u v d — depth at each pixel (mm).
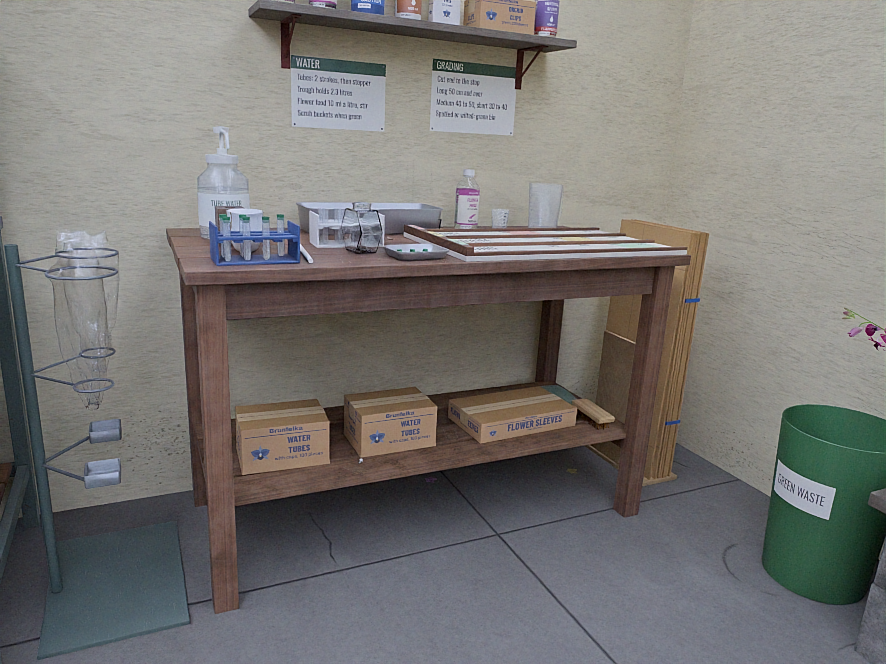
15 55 1596
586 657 1479
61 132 1677
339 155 1983
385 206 2043
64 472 1461
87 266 1381
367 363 2211
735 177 2252
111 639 1449
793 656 1514
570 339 2542
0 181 1652
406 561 1782
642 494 2192
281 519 1945
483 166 2190
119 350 1876
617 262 1723
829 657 1517
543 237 1931
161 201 1816
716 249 2349
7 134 1632
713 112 2316
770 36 2092
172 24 1713
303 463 1702
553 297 1727
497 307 2364
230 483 1478
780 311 2133
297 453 1688
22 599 1568
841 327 1951
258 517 1949
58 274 1761
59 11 1608
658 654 1499
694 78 2382
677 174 2489
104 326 1843
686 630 1579
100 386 1882
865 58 1831
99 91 1687
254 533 1871
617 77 2310
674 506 2129
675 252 1813
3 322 1680
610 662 1469
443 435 1929
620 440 2062
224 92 1807
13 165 1654
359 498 2080
